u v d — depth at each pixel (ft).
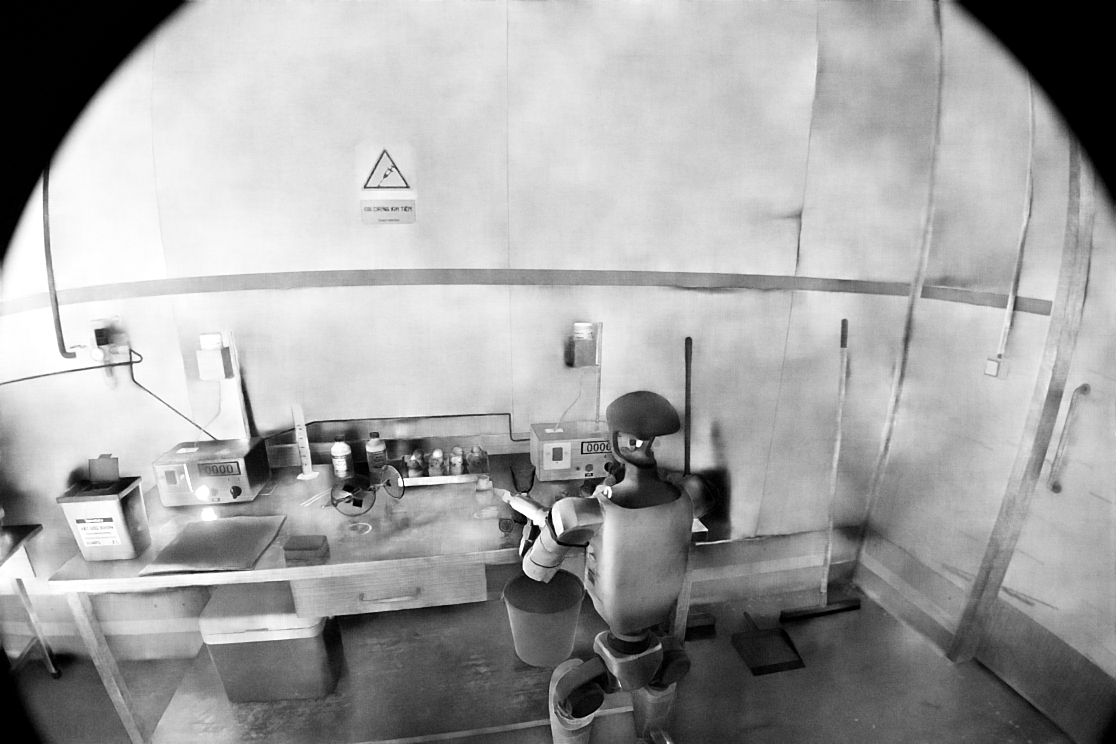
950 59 5.886
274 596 5.199
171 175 4.846
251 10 4.439
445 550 4.268
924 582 7.352
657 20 5.305
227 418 5.853
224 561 3.974
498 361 6.311
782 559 8.415
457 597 4.414
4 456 5.317
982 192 5.905
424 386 6.228
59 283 4.896
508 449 6.454
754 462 7.625
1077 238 4.776
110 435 5.594
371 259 5.612
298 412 6.015
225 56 4.555
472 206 5.642
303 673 5.200
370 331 5.878
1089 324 5.087
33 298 4.853
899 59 5.947
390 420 6.284
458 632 6.452
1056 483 5.662
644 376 6.782
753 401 7.260
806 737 5.795
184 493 4.821
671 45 5.432
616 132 5.668
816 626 7.727
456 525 4.679
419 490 5.385
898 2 5.651
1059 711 5.505
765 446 7.568
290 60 4.729
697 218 6.203
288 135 4.989
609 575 3.200
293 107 4.902
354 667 5.810
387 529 4.585
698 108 5.743
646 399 3.003
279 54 4.681
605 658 3.628
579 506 3.127
